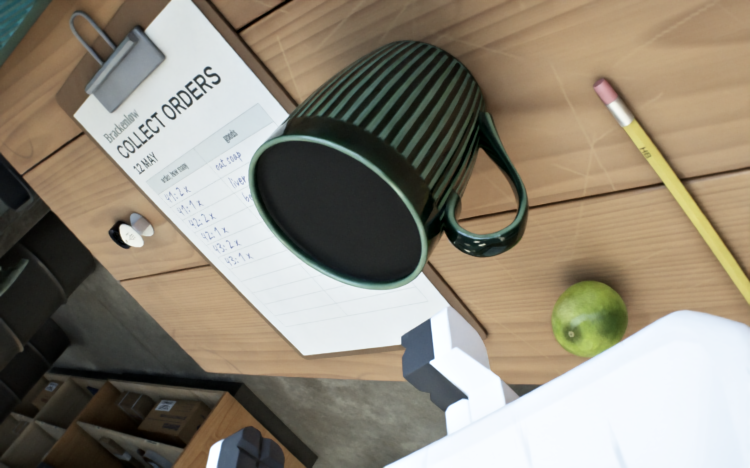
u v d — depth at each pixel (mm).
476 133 303
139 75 428
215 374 3195
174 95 431
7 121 590
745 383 82
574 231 353
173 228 571
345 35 335
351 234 292
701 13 240
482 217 382
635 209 323
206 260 576
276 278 536
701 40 248
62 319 3913
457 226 270
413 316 479
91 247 697
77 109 506
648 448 89
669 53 258
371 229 283
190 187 502
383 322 505
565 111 304
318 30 341
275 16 347
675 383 92
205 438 2885
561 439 100
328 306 528
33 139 588
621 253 348
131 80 436
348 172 264
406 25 313
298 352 617
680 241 322
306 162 272
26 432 4204
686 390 90
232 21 365
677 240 323
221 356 729
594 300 346
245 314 621
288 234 316
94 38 436
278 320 588
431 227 266
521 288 407
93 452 3814
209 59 390
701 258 323
